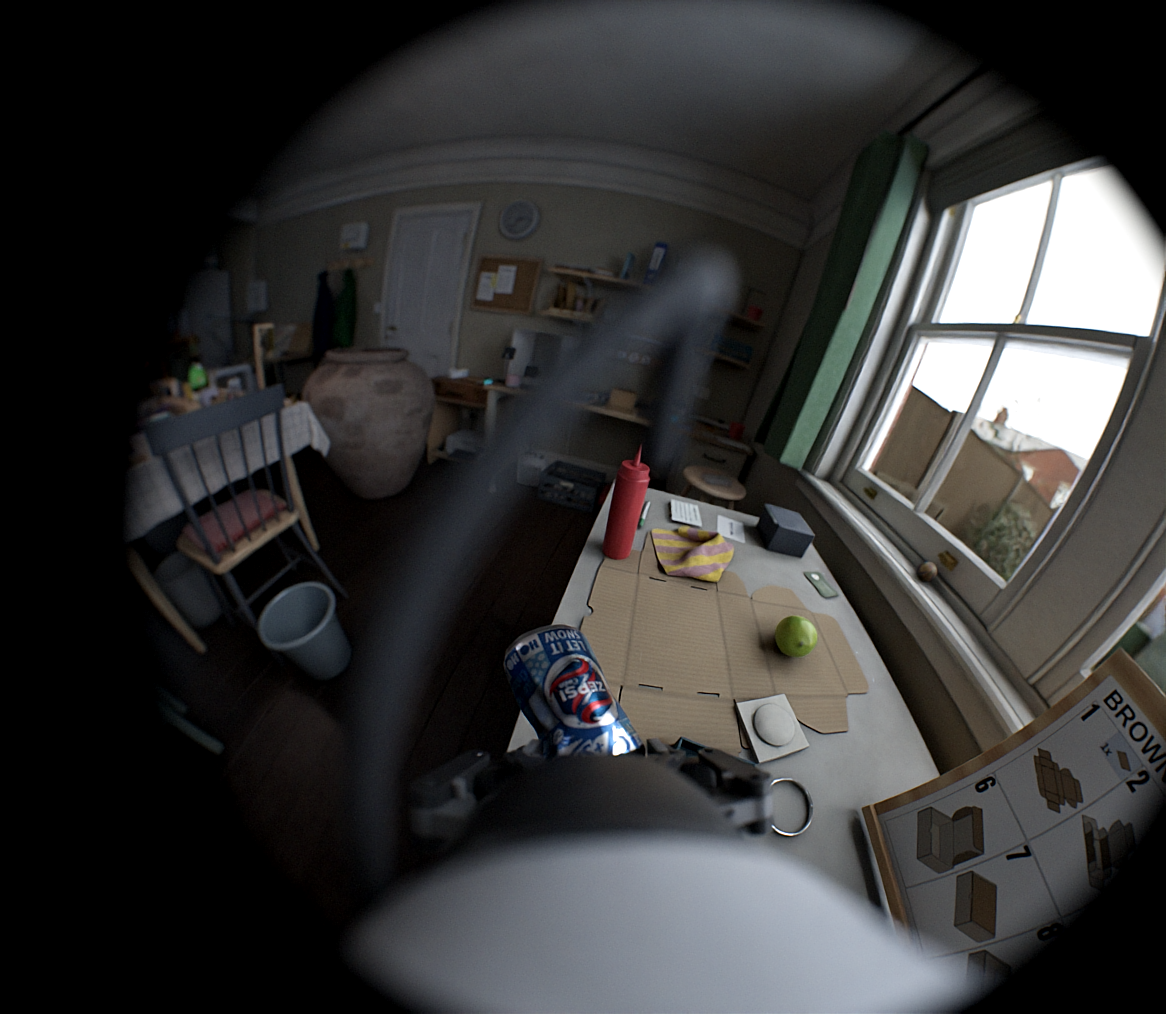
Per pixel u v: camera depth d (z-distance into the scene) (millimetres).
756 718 316
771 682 383
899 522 741
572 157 1142
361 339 1621
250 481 372
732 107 668
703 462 1792
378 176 862
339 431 939
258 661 430
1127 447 178
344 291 1276
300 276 1097
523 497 1935
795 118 641
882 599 647
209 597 353
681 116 787
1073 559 268
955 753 332
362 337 1614
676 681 348
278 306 1156
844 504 898
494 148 989
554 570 1465
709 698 339
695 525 717
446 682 799
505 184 1197
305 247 961
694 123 829
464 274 1519
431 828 51
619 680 327
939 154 381
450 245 1392
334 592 817
